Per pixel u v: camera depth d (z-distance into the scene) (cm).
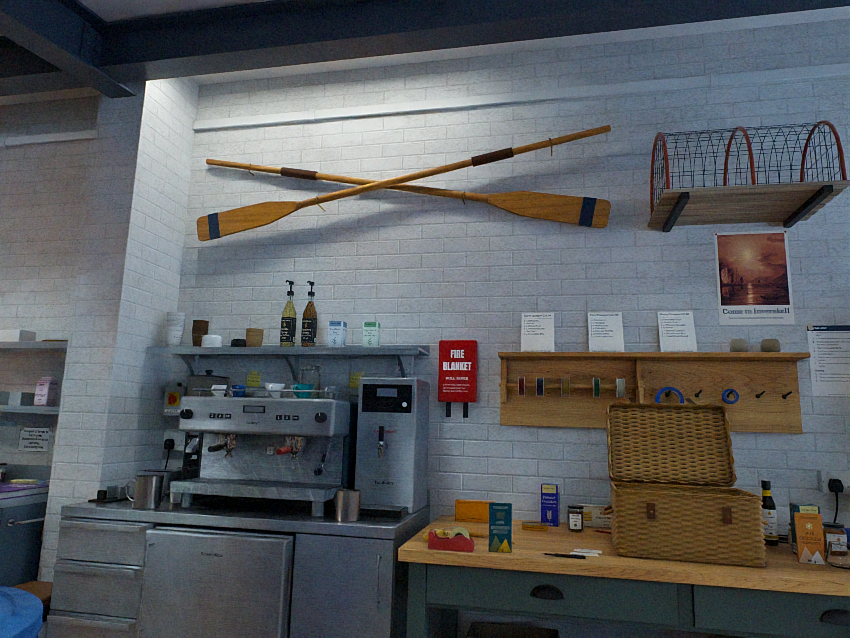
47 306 341.4
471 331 287.1
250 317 313.2
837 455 246.0
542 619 258.5
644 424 239.8
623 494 198.6
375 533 215.9
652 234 277.2
